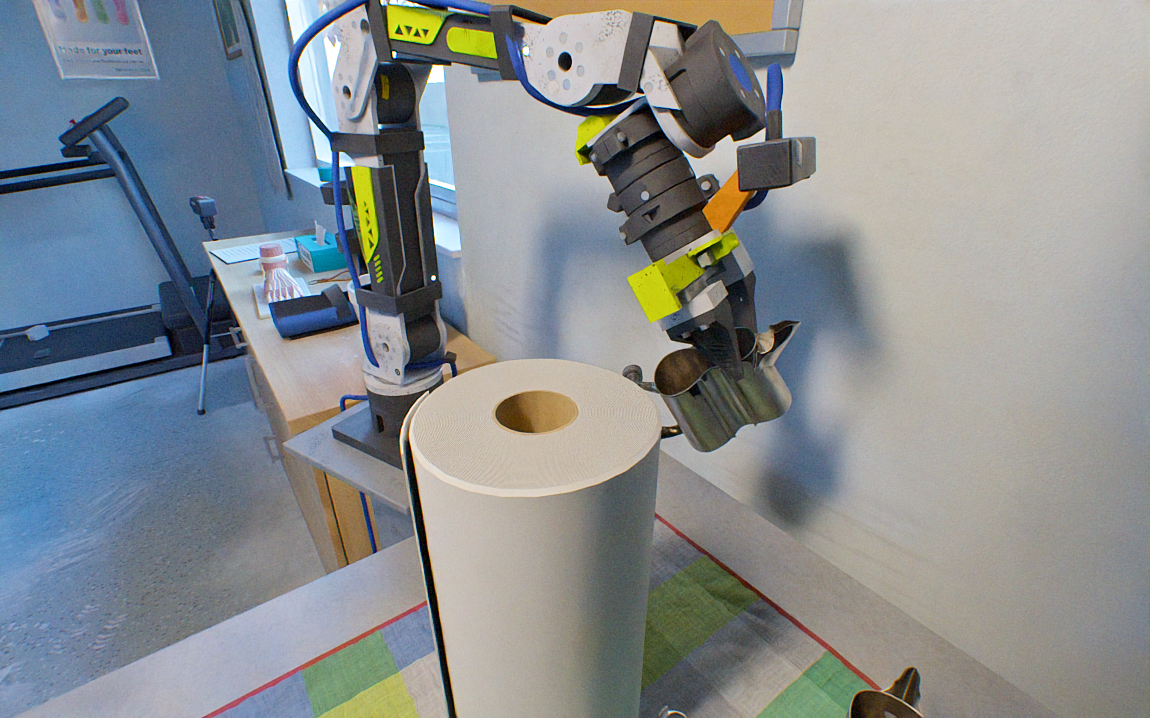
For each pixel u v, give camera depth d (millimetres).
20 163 2872
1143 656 394
